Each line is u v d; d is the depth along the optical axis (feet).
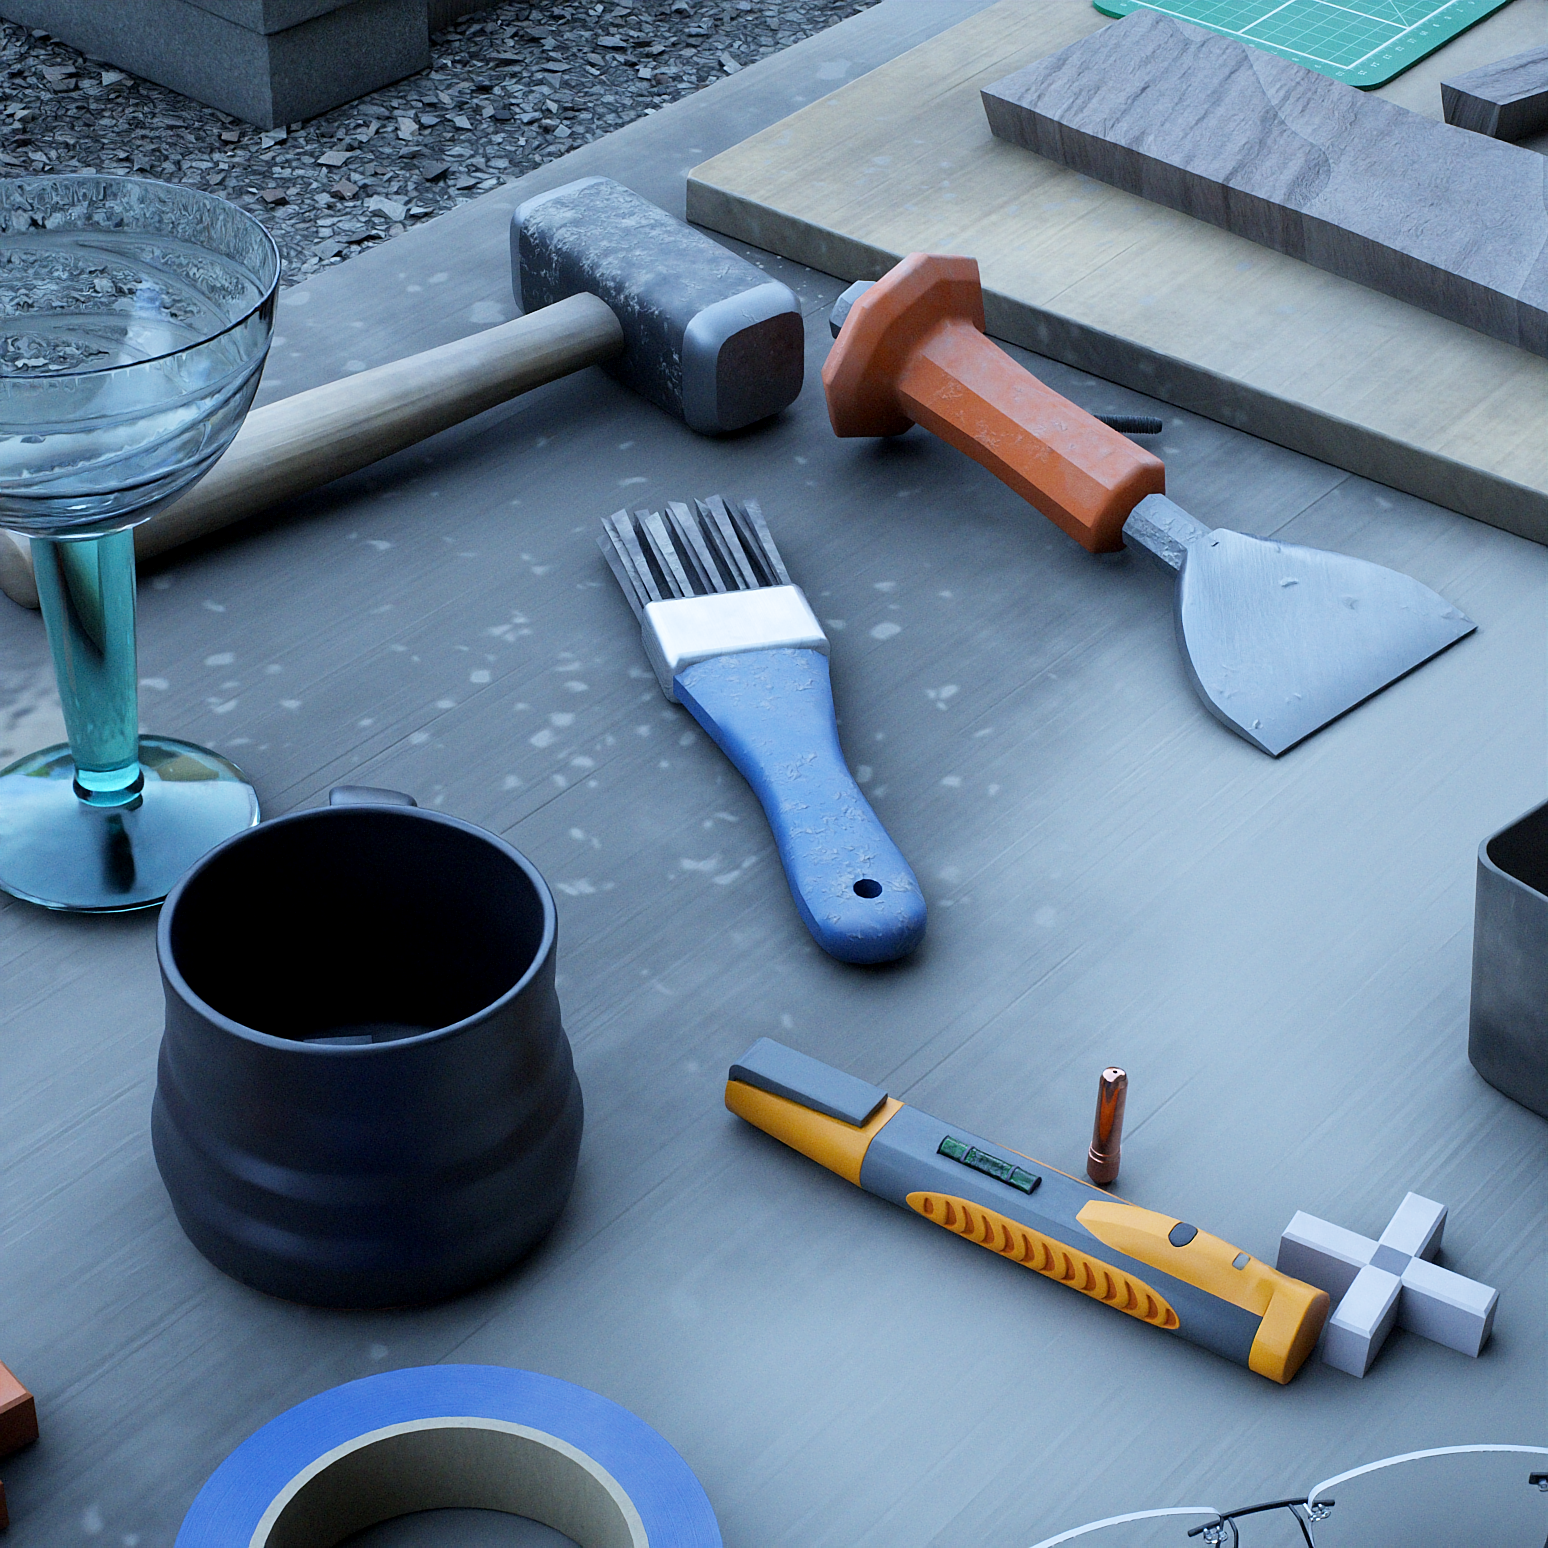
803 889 2.819
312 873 2.556
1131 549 3.365
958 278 3.405
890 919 2.778
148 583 3.257
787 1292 2.492
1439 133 3.904
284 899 2.557
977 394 3.349
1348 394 3.520
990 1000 2.777
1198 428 3.569
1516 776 3.063
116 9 10.267
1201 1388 2.426
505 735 3.067
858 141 3.988
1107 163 3.894
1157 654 3.210
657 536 3.266
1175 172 3.825
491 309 3.738
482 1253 2.437
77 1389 2.391
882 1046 2.725
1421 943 2.858
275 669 3.143
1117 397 3.619
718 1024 2.741
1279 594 3.223
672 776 3.023
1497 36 4.300
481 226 3.904
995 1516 2.320
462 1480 2.291
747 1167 2.602
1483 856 2.583
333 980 2.643
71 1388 2.392
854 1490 2.336
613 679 3.147
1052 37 4.256
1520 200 3.759
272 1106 2.354
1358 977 2.817
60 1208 2.542
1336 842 2.972
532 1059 2.425
